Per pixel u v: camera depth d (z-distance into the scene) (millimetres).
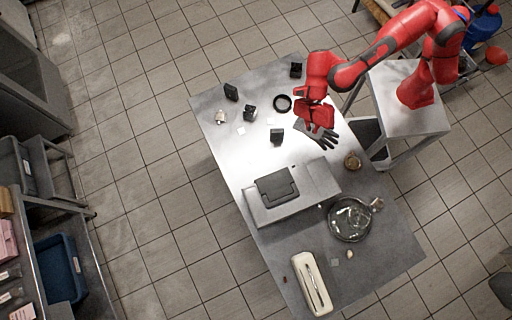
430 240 2158
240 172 1430
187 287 2105
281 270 1291
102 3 2974
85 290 1827
